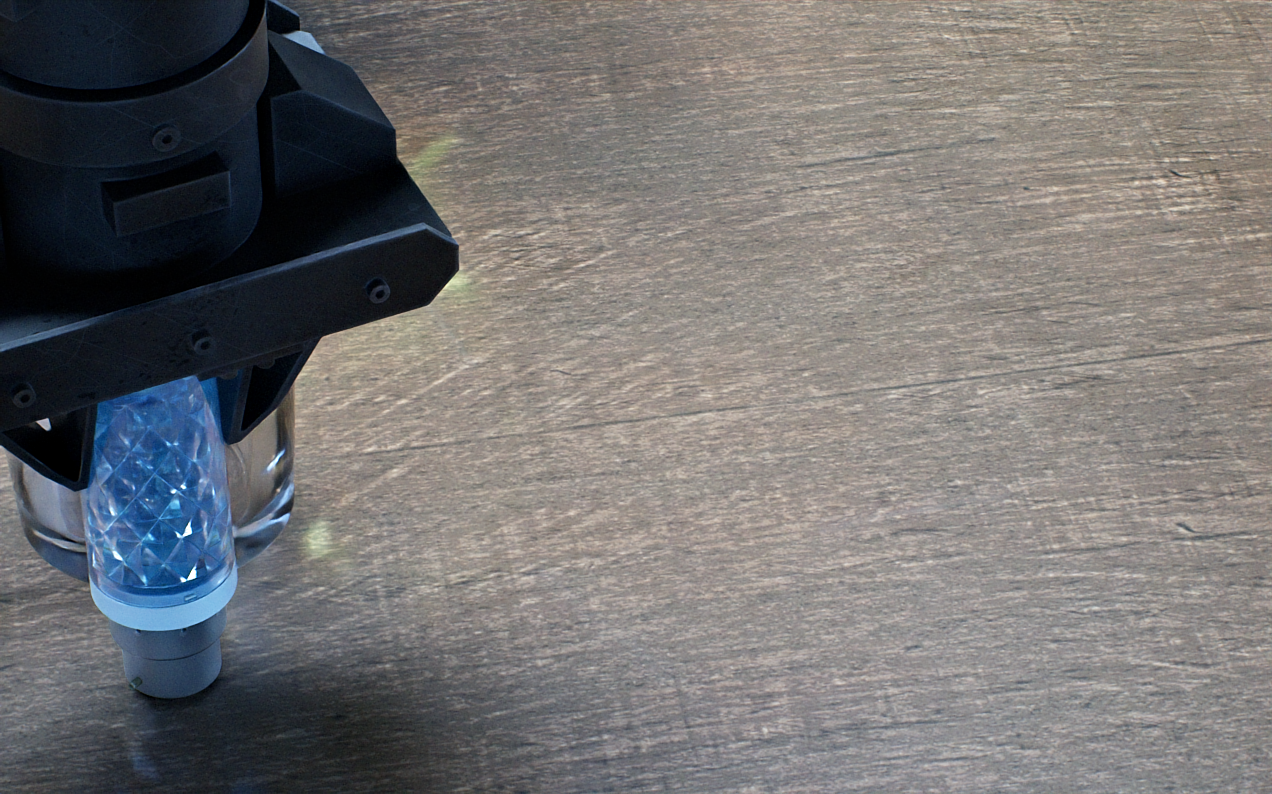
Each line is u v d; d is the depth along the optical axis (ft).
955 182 3.326
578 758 2.744
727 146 3.373
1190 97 3.432
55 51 2.351
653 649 2.838
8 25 2.352
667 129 3.395
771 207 3.297
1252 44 3.503
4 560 2.925
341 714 2.783
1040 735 2.759
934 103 3.426
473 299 3.192
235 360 2.486
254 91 2.443
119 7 2.330
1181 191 3.313
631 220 3.283
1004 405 3.072
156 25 2.349
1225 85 3.448
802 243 3.254
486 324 3.164
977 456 3.019
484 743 2.757
